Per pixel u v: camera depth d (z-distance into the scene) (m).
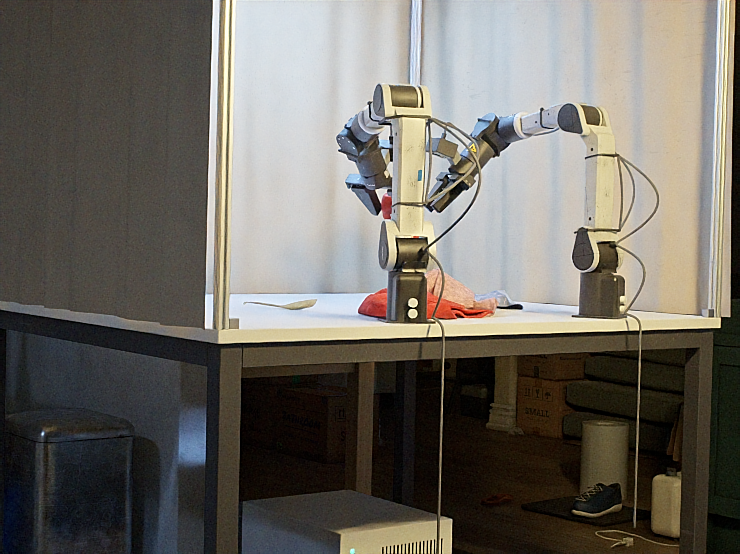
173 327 2.263
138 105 2.306
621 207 2.758
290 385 6.587
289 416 6.381
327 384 6.754
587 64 3.206
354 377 4.103
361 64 3.618
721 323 4.470
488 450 6.690
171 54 2.207
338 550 2.790
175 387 3.495
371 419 4.122
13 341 4.308
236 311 2.654
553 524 4.982
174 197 2.196
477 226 3.527
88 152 2.484
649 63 3.048
